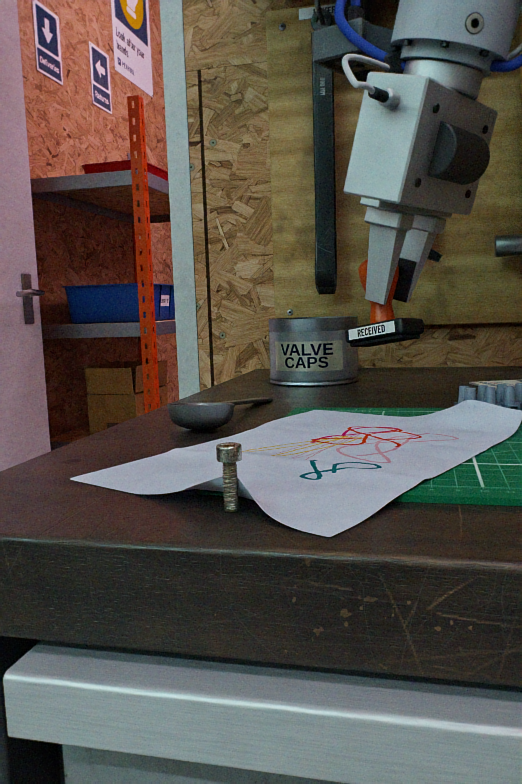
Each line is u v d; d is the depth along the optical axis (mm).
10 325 1929
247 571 217
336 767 203
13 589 240
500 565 198
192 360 869
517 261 745
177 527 239
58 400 2438
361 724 200
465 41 416
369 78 428
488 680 203
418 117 412
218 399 571
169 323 2305
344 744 202
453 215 755
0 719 268
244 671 225
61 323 2459
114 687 220
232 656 223
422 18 422
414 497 259
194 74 819
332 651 214
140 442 396
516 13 427
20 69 1971
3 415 1899
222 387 657
